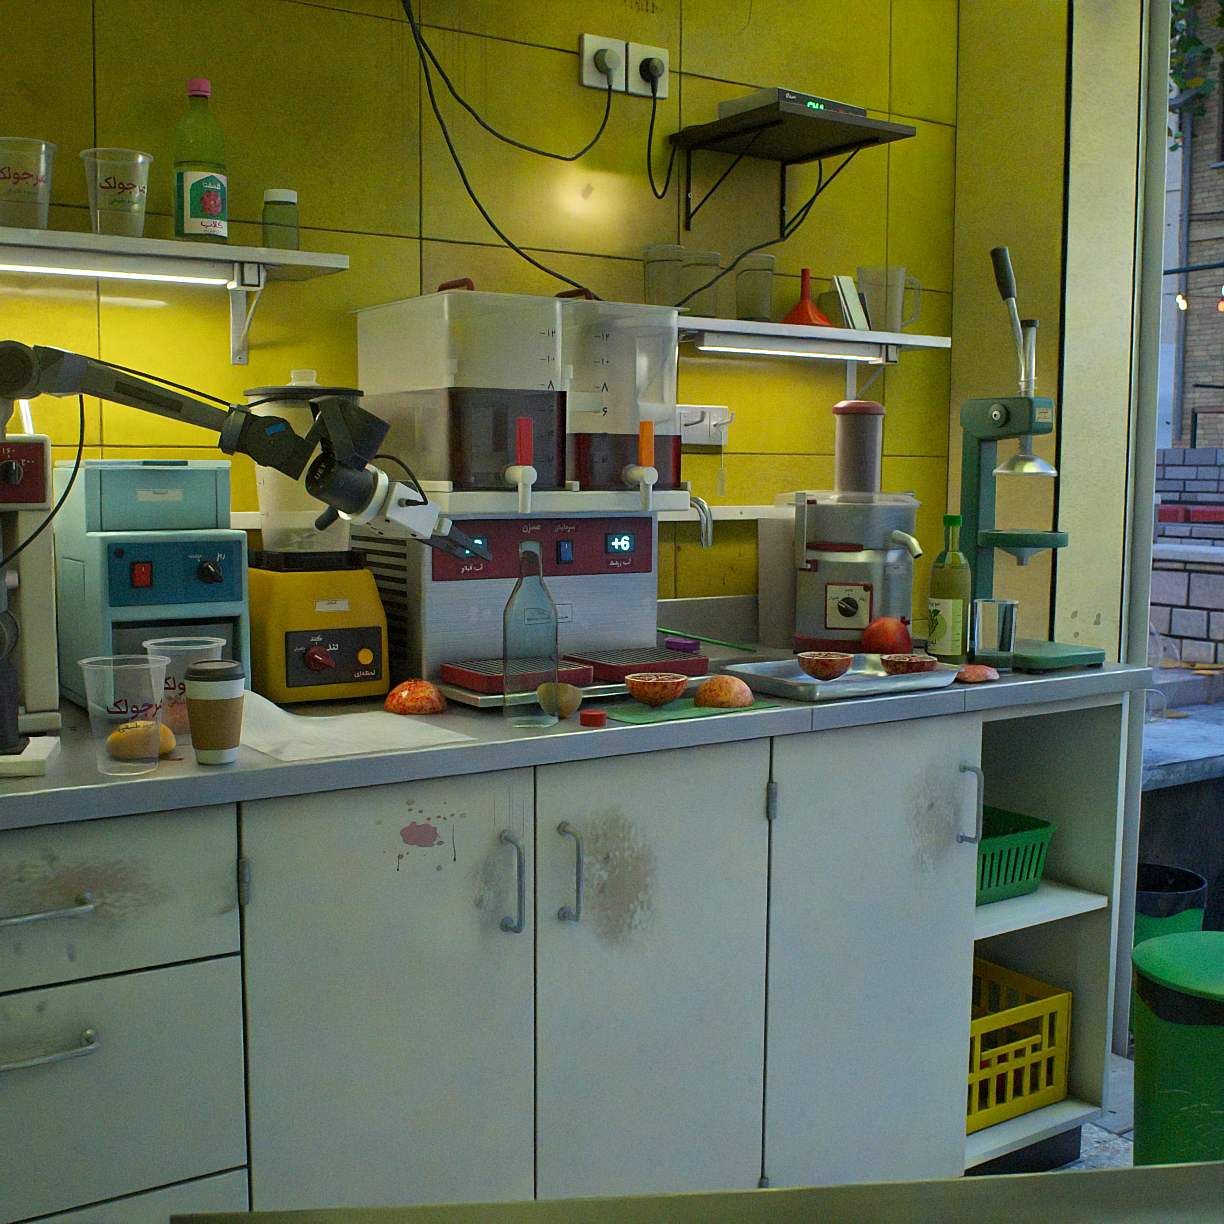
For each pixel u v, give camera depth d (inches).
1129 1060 119.30
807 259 107.35
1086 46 105.97
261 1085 64.43
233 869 62.82
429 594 79.94
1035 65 107.73
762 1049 80.69
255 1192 64.72
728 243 103.25
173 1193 62.60
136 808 59.26
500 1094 71.44
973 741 87.80
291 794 62.99
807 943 81.81
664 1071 77.00
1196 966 87.68
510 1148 72.06
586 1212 25.99
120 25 79.12
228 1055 63.45
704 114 101.09
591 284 97.32
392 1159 68.43
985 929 91.77
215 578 72.26
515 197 93.58
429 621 80.09
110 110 79.28
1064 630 110.35
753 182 103.97
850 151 101.35
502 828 70.11
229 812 62.49
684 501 84.97
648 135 98.71
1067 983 101.68
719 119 94.90
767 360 106.18
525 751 69.28
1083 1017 100.65
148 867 60.75
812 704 79.62
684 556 103.67
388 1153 68.28
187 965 62.09
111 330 80.45
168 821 61.05
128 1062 61.00
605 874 73.71
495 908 70.31
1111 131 108.30
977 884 95.38
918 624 117.16
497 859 70.12
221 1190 63.82
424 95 89.44
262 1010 64.14
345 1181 67.16
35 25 76.70
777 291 106.11
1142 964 89.74
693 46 100.10
